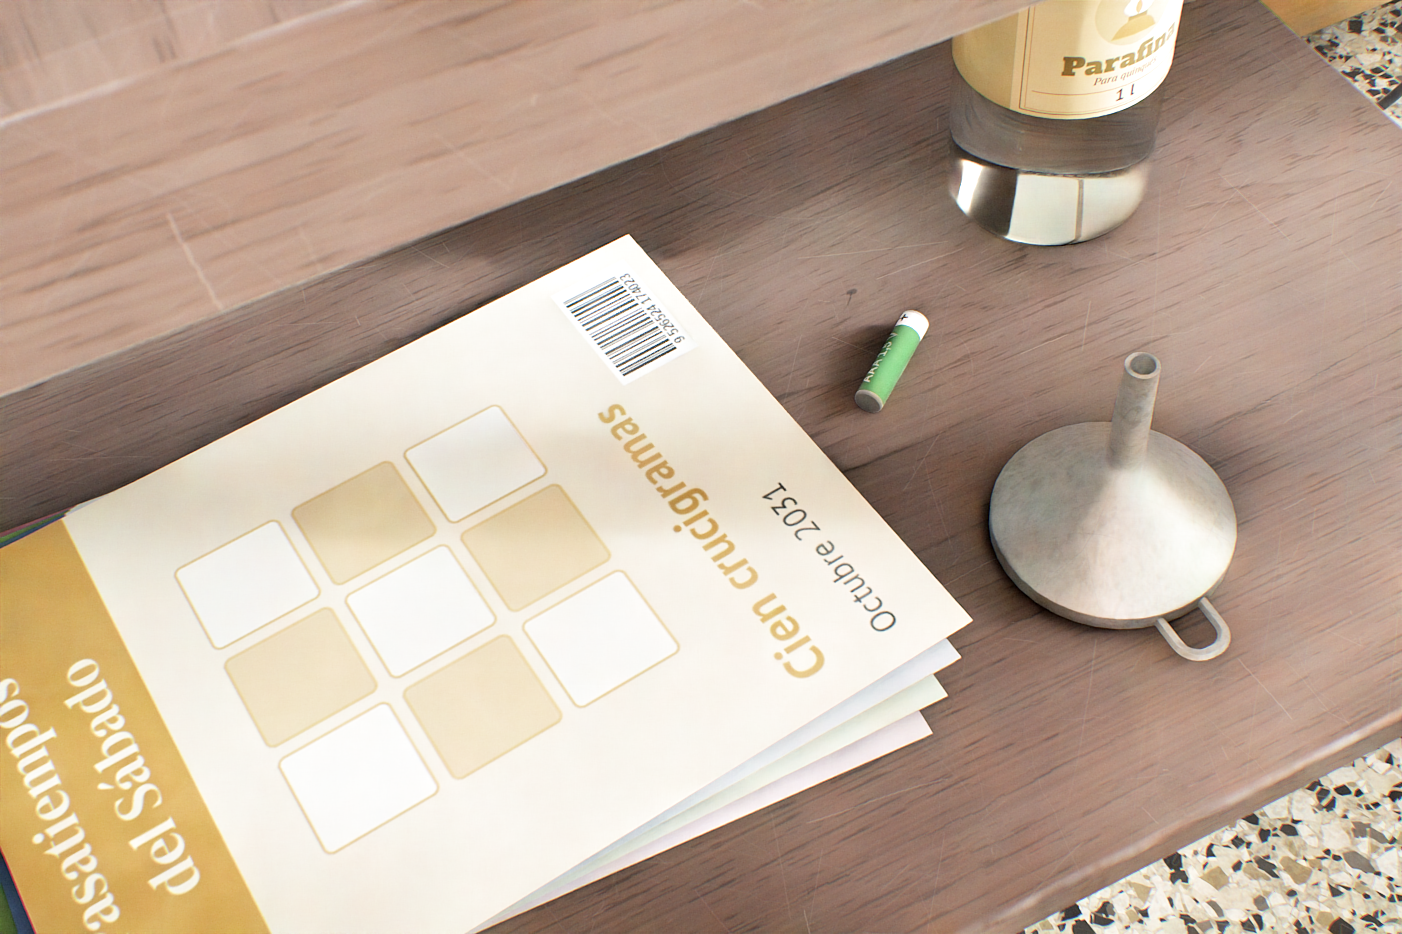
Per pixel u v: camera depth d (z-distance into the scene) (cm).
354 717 55.1
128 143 17.8
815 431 62.8
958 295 66.4
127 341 19.6
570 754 53.8
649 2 19.5
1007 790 53.7
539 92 19.7
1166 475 56.5
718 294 67.3
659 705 54.7
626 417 61.8
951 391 63.5
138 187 18.2
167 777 54.3
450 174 20.0
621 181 71.5
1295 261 66.3
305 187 19.2
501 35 18.9
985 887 51.9
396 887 51.5
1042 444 59.9
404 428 62.2
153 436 64.9
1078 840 52.6
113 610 58.3
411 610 57.5
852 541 57.9
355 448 61.8
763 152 72.0
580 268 66.5
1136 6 58.2
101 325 19.3
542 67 19.5
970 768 54.3
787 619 56.3
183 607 58.2
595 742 54.0
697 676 55.2
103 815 53.6
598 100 20.2
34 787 54.4
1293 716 54.6
